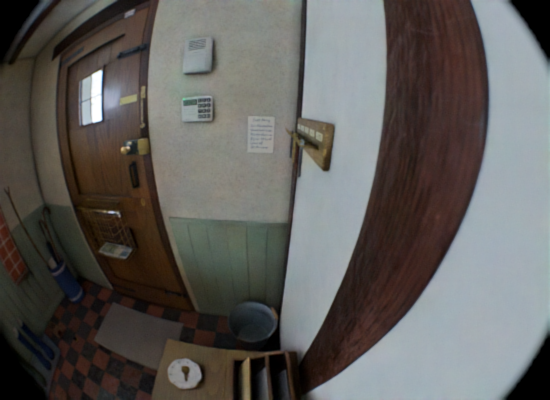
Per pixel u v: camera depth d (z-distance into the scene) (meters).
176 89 0.644
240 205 0.880
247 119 0.719
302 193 0.588
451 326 0.060
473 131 0.057
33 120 0.504
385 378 0.098
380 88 0.154
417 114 0.103
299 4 0.501
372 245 0.170
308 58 0.477
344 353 0.183
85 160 0.747
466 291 0.059
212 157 0.780
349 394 0.140
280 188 0.850
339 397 0.159
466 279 0.061
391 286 0.129
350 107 0.232
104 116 0.662
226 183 0.832
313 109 0.447
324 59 0.327
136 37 0.496
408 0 0.065
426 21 0.061
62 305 0.787
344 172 0.263
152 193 0.835
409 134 0.115
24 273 0.418
